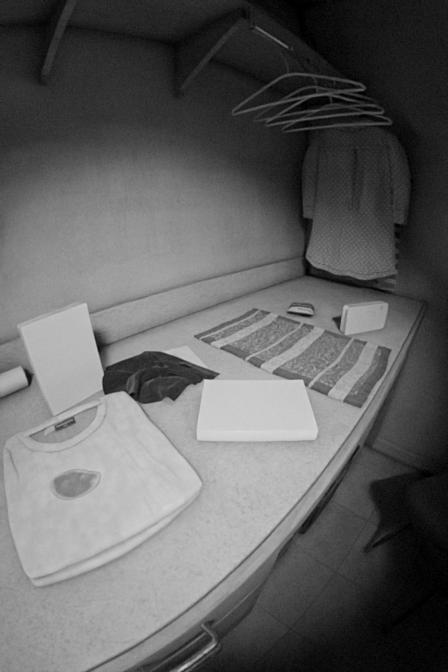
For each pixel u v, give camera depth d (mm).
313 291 1111
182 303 870
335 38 728
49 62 335
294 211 1183
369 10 528
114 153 577
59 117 449
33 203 493
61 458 341
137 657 139
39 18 257
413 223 917
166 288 832
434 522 551
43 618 157
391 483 1156
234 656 543
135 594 205
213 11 366
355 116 890
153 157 653
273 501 312
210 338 729
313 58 570
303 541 964
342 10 605
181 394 526
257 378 566
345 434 406
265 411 435
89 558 227
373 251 940
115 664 128
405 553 801
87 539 237
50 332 425
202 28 443
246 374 581
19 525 236
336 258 1068
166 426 447
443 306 932
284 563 883
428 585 626
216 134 759
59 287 602
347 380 533
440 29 389
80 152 520
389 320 818
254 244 1056
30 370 586
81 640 145
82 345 484
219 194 854
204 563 242
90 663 123
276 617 676
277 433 397
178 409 486
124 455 351
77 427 397
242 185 911
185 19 396
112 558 235
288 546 931
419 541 830
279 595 759
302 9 714
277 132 943
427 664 313
